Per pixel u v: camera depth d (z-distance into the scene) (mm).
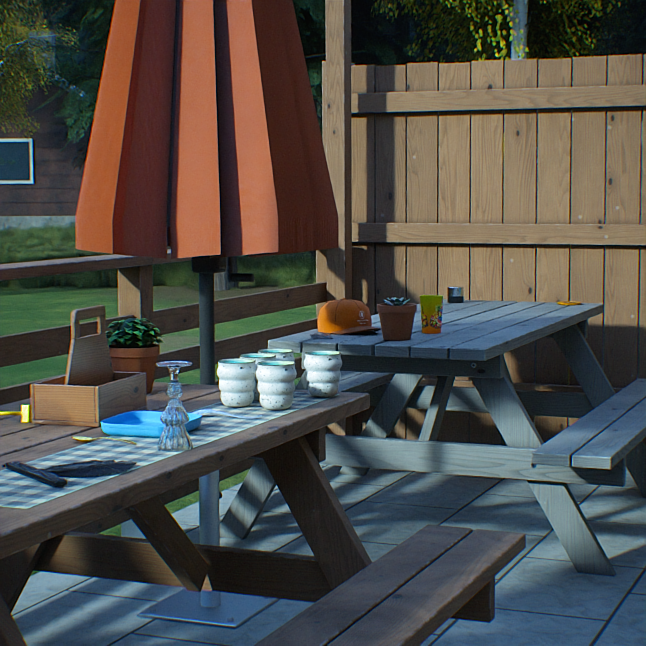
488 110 6384
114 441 2839
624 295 6229
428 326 4868
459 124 6441
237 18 3891
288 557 3302
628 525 5291
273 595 3324
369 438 4846
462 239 6441
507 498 5755
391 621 2689
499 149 6381
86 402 3016
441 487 5969
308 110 4128
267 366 3190
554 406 5900
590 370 5790
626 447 4516
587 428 4801
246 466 5844
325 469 6358
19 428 3002
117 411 3095
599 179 6224
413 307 4647
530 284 6383
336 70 6379
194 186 3911
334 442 4891
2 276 4157
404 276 6605
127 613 4230
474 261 6472
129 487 2427
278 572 3313
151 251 3936
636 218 6179
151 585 4525
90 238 4169
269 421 3074
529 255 6373
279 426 3010
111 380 3235
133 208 3869
